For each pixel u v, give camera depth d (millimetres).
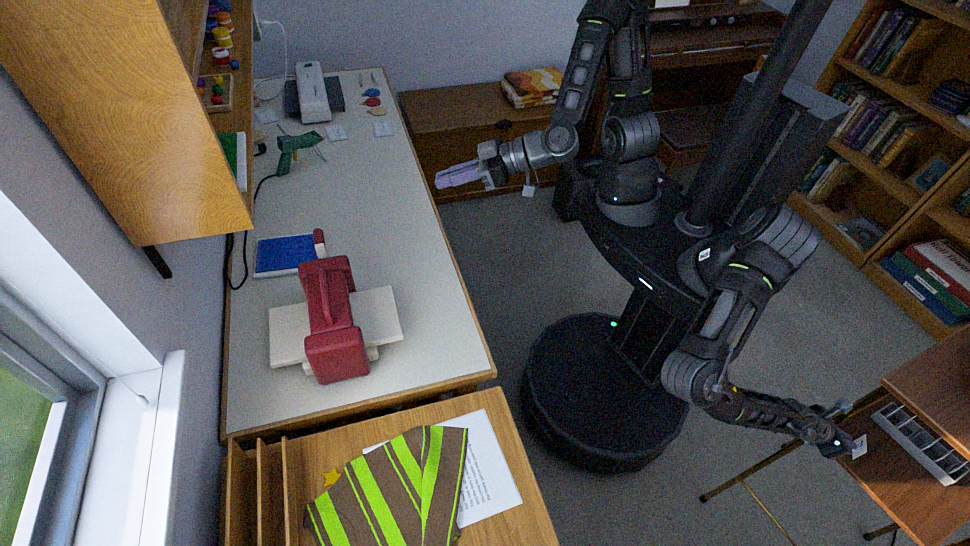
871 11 2215
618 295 2285
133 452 731
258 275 1264
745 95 1012
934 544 1053
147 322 807
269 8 2097
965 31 2079
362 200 1500
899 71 2203
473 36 2455
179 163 704
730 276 873
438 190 2586
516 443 1021
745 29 2537
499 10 2395
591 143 2744
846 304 2314
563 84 896
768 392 1978
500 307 2205
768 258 846
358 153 1661
